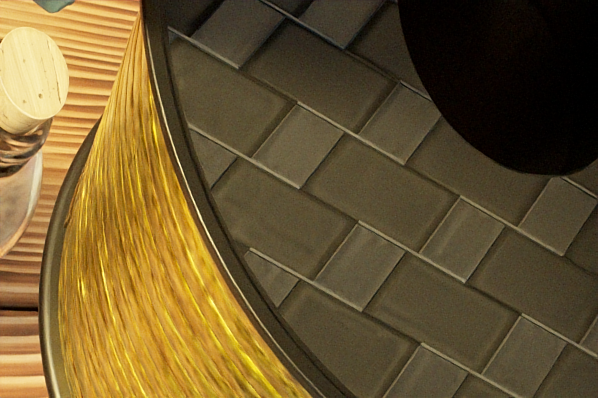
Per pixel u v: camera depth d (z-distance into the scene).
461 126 0.176
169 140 0.112
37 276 0.346
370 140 0.118
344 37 0.120
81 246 0.180
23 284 0.342
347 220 0.116
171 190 0.129
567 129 0.151
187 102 0.114
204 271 0.127
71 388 0.200
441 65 0.172
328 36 0.120
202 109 0.114
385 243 0.116
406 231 0.117
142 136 0.137
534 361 0.118
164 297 0.141
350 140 0.118
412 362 0.114
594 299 0.121
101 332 0.172
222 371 0.136
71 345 0.194
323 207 0.115
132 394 0.167
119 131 0.151
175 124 0.112
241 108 0.115
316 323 0.112
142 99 0.136
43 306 0.204
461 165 0.121
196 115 0.114
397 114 0.120
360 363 0.112
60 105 0.243
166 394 0.155
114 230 0.155
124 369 0.167
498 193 0.121
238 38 0.117
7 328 0.336
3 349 0.334
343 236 0.115
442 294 0.117
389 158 0.119
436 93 0.177
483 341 0.117
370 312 0.114
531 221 0.121
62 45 0.372
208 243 0.111
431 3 0.163
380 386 0.112
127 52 0.154
